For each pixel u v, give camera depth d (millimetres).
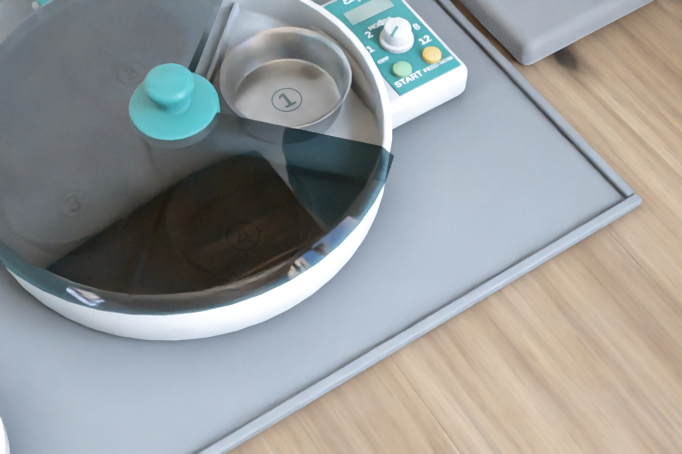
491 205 715
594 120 761
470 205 715
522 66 791
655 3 828
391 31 737
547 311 671
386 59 744
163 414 628
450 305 665
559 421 629
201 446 617
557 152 741
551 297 677
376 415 631
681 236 704
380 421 629
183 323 624
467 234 701
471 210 712
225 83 724
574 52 799
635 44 803
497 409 633
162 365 647
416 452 618
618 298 677
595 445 620
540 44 771
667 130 756
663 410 633
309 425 627
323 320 664
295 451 618
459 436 623
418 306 670
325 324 663
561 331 663
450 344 658
